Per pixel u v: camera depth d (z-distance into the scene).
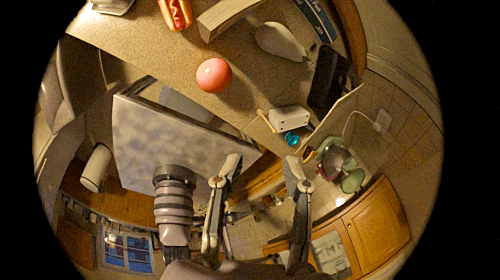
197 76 0.195
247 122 0.374
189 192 0.408
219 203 0.055
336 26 0.162
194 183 0.456
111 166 1.299
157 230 1.544
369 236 0.286
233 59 0.233
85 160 0.940
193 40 0.178
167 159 0.387
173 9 0.090
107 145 1.041
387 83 0.150
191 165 0.442
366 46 0.144
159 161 0.383
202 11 0.133
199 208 1.464
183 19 0.114
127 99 0.208
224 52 0.216
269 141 0.466
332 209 0.837
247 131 0.400
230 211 1.077
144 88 0.328
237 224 1.595
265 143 0.468
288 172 0.079
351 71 0.298
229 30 0.180
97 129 0.824
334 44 0.217
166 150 0.358
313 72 0.291
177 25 0.118
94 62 0.239
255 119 0.374
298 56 0.207
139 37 0.122
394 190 0.276
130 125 0.254
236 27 0.177
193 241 2.122
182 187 0.383
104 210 0.897
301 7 0.128
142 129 0.278
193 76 0.237
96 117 0.731
